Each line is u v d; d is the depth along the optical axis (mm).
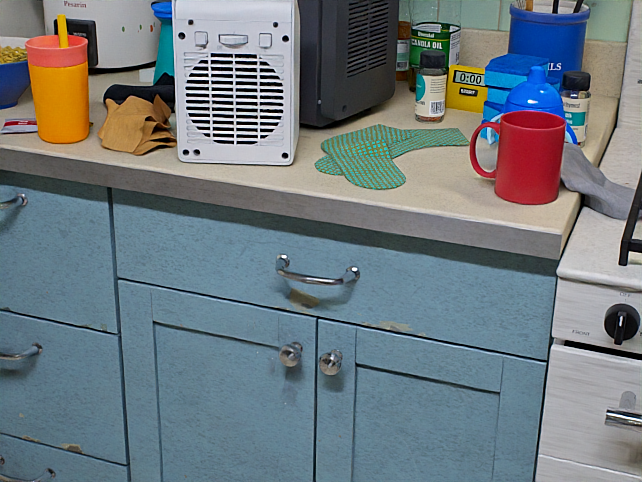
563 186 1351
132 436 1619
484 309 1320
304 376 1459
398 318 1370
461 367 1364
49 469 1709
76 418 1649
